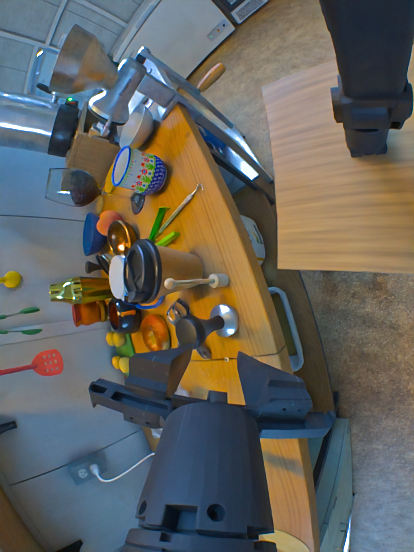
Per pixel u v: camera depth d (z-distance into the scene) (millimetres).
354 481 615
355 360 750
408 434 473
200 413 76
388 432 558
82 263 659
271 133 260
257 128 1025
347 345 785
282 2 522
